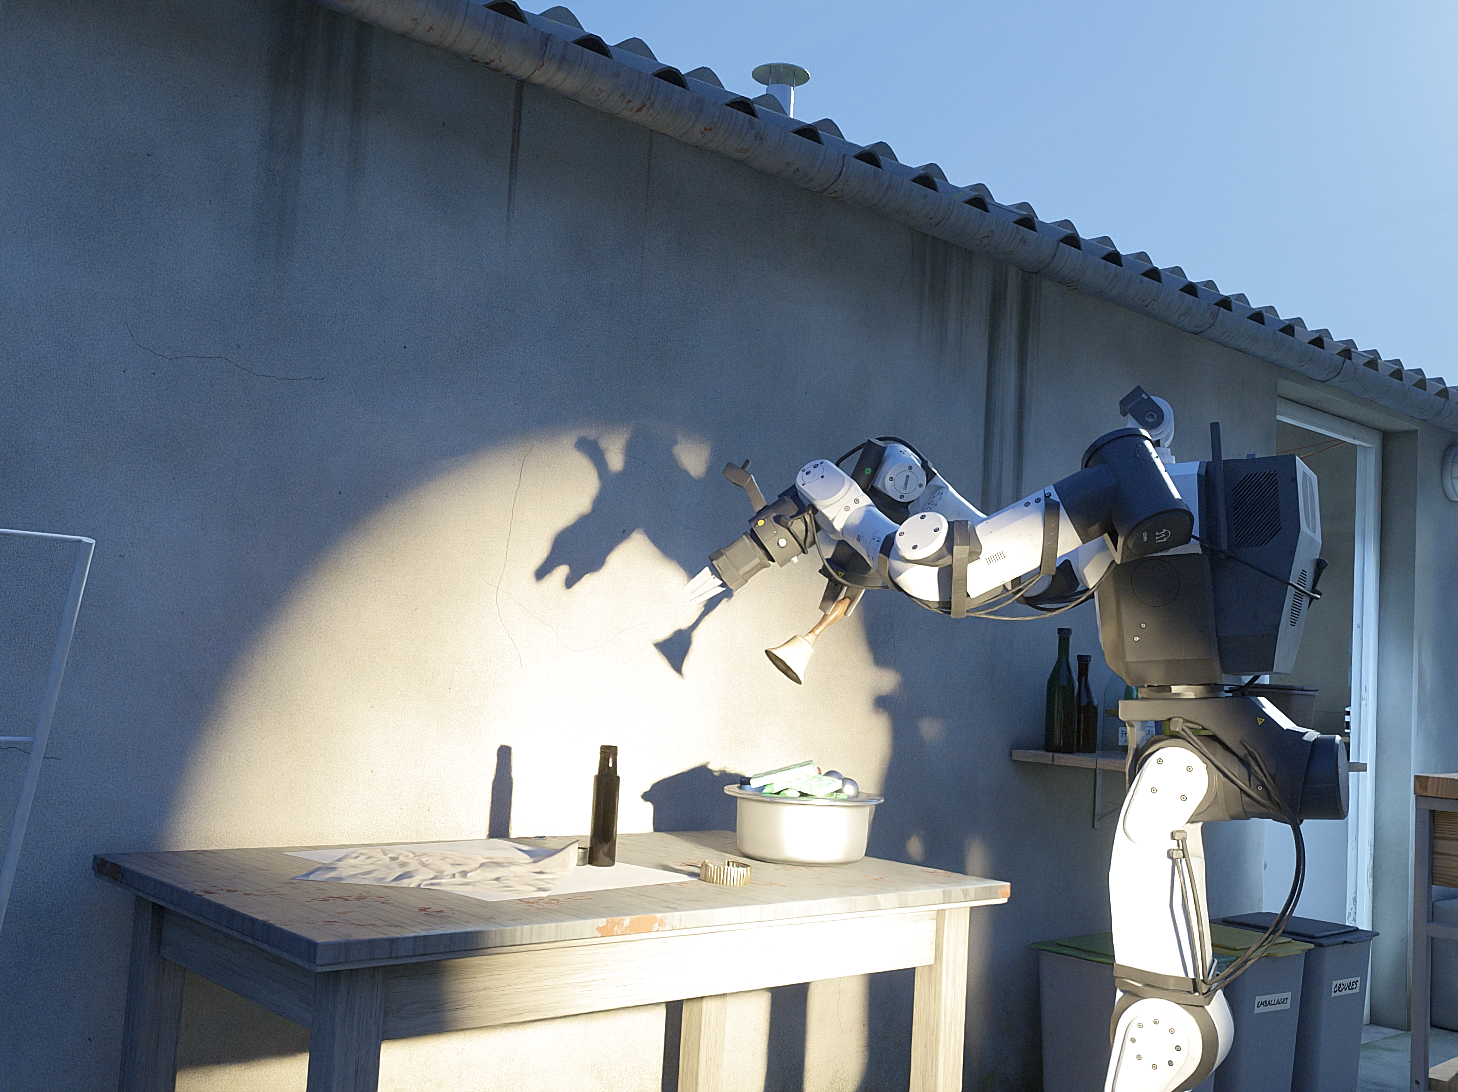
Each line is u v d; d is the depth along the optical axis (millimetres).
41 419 2072
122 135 2156
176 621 2193
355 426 2397
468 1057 2513
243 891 1831
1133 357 3936
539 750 2625
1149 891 1998
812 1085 3065
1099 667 3797
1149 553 1884
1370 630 5121
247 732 2263
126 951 2134
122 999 2128
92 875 2104
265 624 2286
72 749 2090
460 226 2539
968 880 2333
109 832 2121
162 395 2187
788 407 3063
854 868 2396
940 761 3364
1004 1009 3502
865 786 3194
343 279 2389
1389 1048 4699
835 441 3155
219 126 2255
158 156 2191
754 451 2995
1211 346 4207
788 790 2432
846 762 3156
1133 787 2006
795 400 3077
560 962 1820
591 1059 2686
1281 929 1885
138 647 2155
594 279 2731
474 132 2563
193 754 2206
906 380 3315
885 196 2929
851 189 2878
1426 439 5171
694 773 2868
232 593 2252
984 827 3466
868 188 2893
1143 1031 1946
